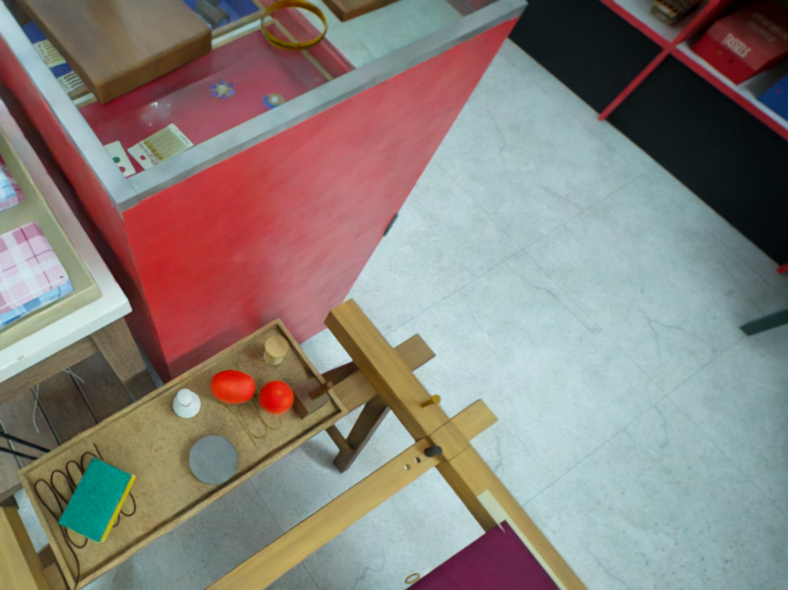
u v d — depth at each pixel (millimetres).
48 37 408
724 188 1399
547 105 1597
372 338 640
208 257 514
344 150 481
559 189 1475
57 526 591
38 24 411
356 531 1124
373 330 644
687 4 1320
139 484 608
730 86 1265
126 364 723
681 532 1126
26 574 538
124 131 706
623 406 1233
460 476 578
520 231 1420
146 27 392
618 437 1205
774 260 1385
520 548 548
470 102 1600
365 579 1089
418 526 1129
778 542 1119
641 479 1169
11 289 473
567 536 1122
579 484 1164
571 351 1286
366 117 450
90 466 583
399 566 1098
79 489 573
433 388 1248
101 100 385
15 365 480
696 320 1320
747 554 1110
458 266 1377
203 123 712
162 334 629
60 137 441
